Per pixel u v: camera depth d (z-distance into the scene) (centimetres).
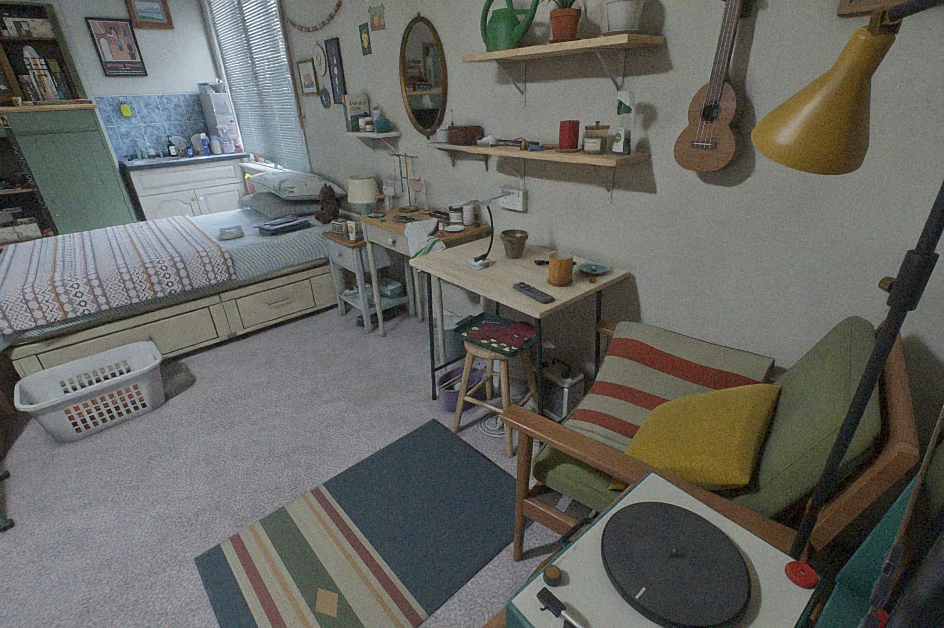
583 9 151.6
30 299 206.8
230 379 242.6
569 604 59.6
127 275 228.6
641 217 159.8
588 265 170.0
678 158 134.6
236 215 337.4
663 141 145.5
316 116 326.9
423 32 212.5
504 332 181.3
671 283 159.2
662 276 160.9
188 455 191.2
